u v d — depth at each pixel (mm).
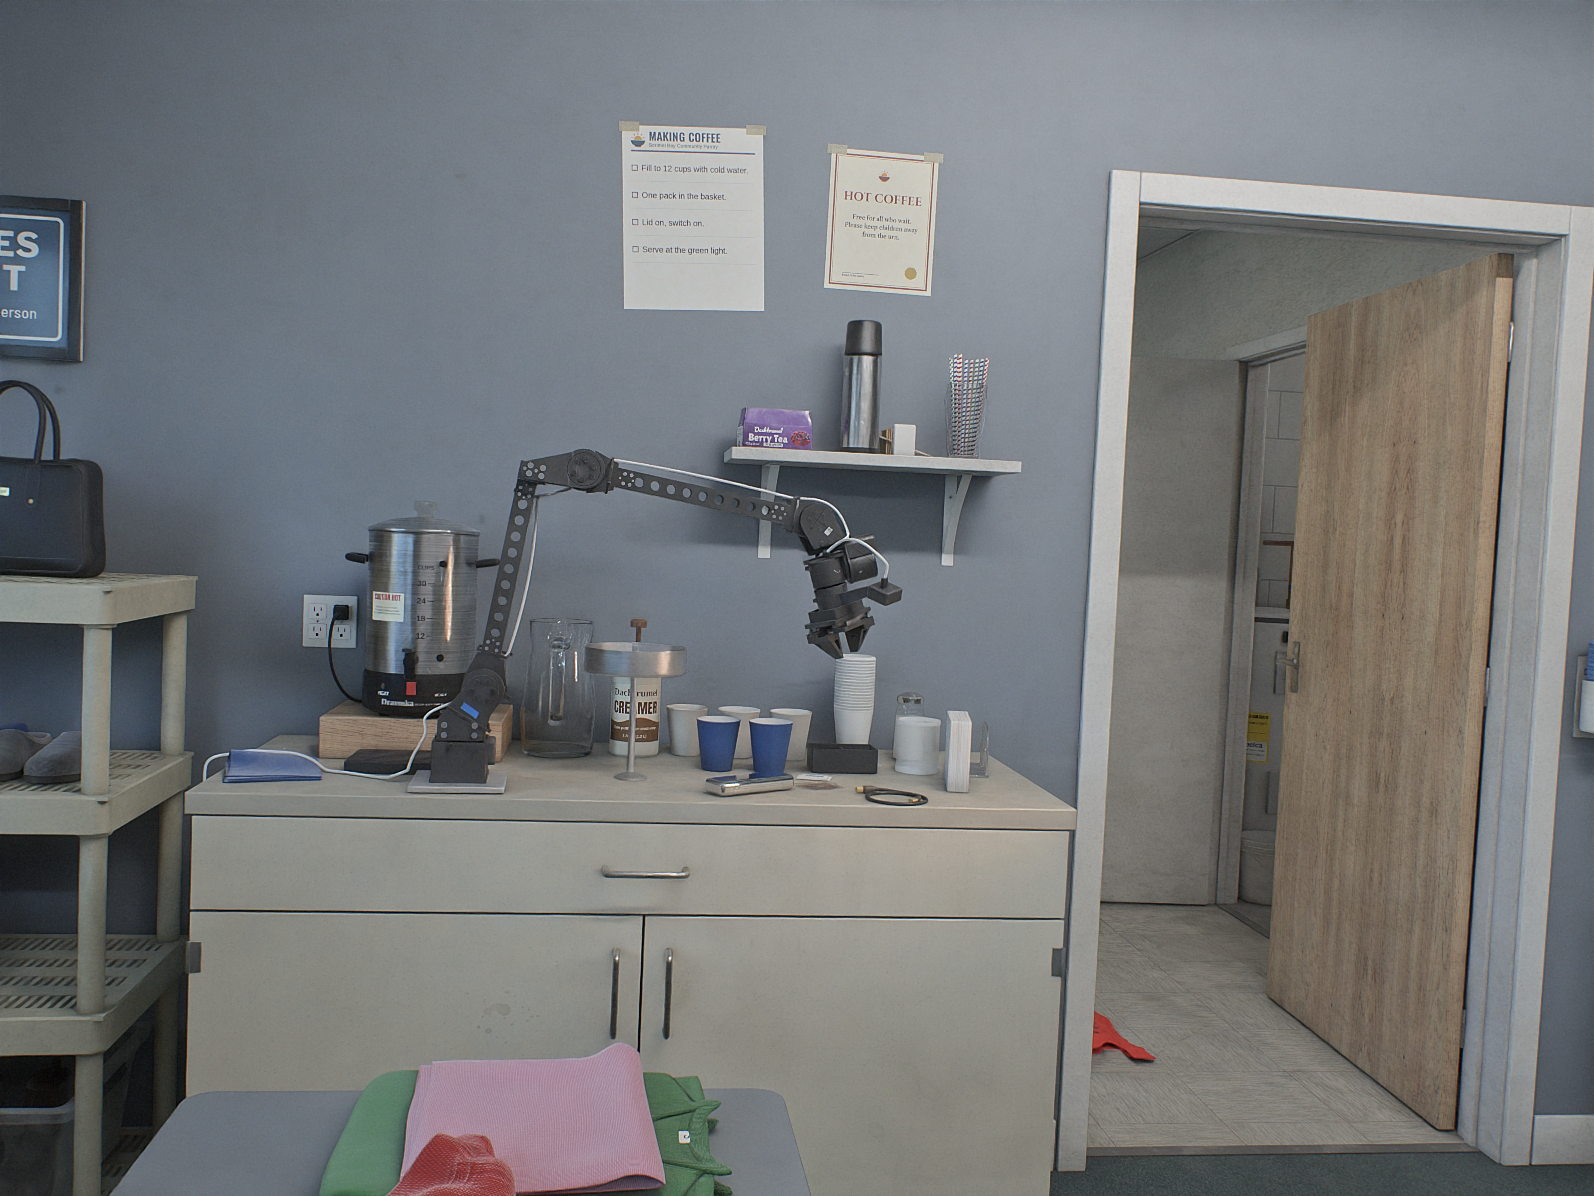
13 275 2610
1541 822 3044
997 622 2889
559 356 2751
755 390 2802
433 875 2184
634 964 2230
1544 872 3052
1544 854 3049
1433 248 3911
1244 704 5232
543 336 2746
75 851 2692
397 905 2180
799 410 2815
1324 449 3943
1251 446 5180
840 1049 2279
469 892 2193
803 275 2801
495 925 2200
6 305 2611
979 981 2302
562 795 2235
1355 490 3754
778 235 2791
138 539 2674
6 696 2661
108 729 2258
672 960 2199
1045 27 2833
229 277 2669
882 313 2824
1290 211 2901
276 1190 1213
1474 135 2956
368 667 2514
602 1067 1386
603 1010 2228
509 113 2715
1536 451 3052
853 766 2556
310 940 2167
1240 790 5249
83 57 2616
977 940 2297
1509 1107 3073
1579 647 3050
